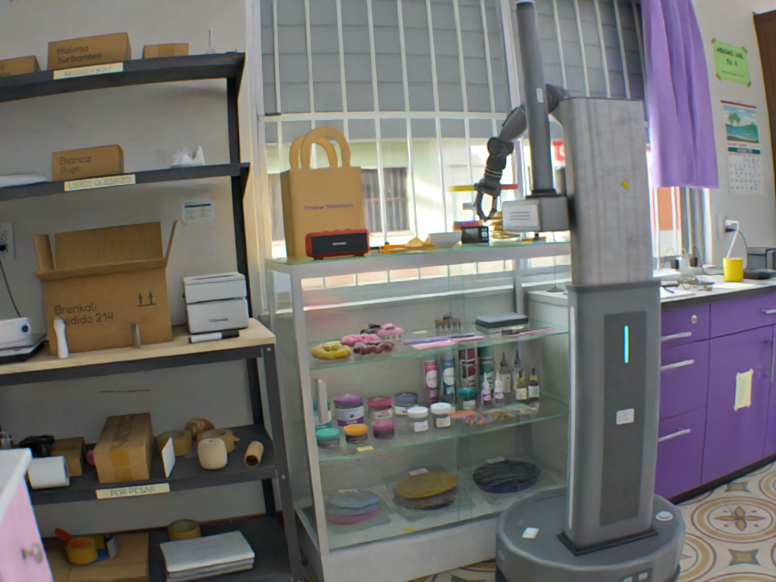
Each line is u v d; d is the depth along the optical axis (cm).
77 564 166.9
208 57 165.3
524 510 175.2
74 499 150.7
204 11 190.3
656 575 140.3
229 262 202.8
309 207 187.5
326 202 189.3
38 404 185.6
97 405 192.5
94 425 192.7
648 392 144.3
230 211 201.2
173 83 190.2
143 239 185.9
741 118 272.4
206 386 204.2
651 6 243.0
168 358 156.4
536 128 139.4
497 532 164.1
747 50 272.6
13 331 156.8
